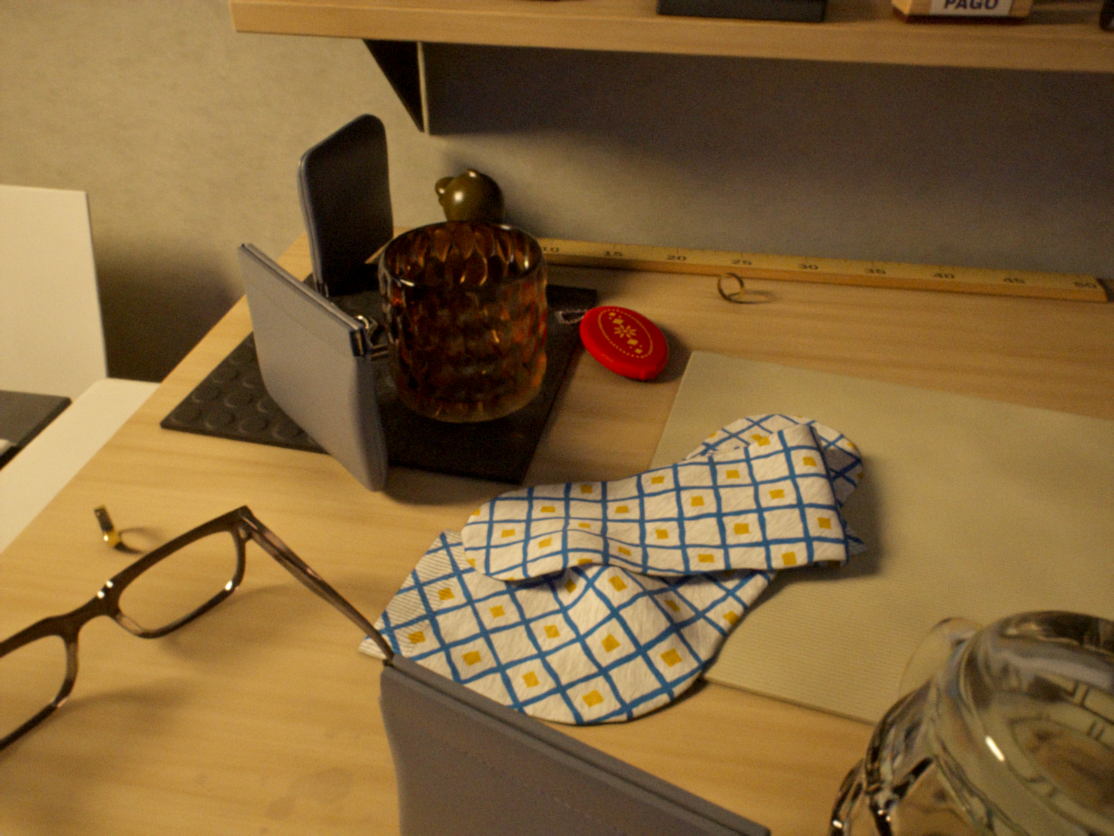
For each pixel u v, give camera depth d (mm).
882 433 492
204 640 372
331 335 390
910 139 627
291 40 654
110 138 725
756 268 656
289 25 495
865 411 509
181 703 347
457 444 477
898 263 665
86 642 371
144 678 356
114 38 675
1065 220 644
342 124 686
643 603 371
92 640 372
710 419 501
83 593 393
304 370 427
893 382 540
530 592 392
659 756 330
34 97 714
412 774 252
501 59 638
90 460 470
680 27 464
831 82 613
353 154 605
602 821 220
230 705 346
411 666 237
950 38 447
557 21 471
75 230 692
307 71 666
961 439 488
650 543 410
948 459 473
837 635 374
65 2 664
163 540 421
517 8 482
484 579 398
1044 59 446
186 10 653
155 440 485
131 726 338
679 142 654
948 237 665
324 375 411
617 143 661
